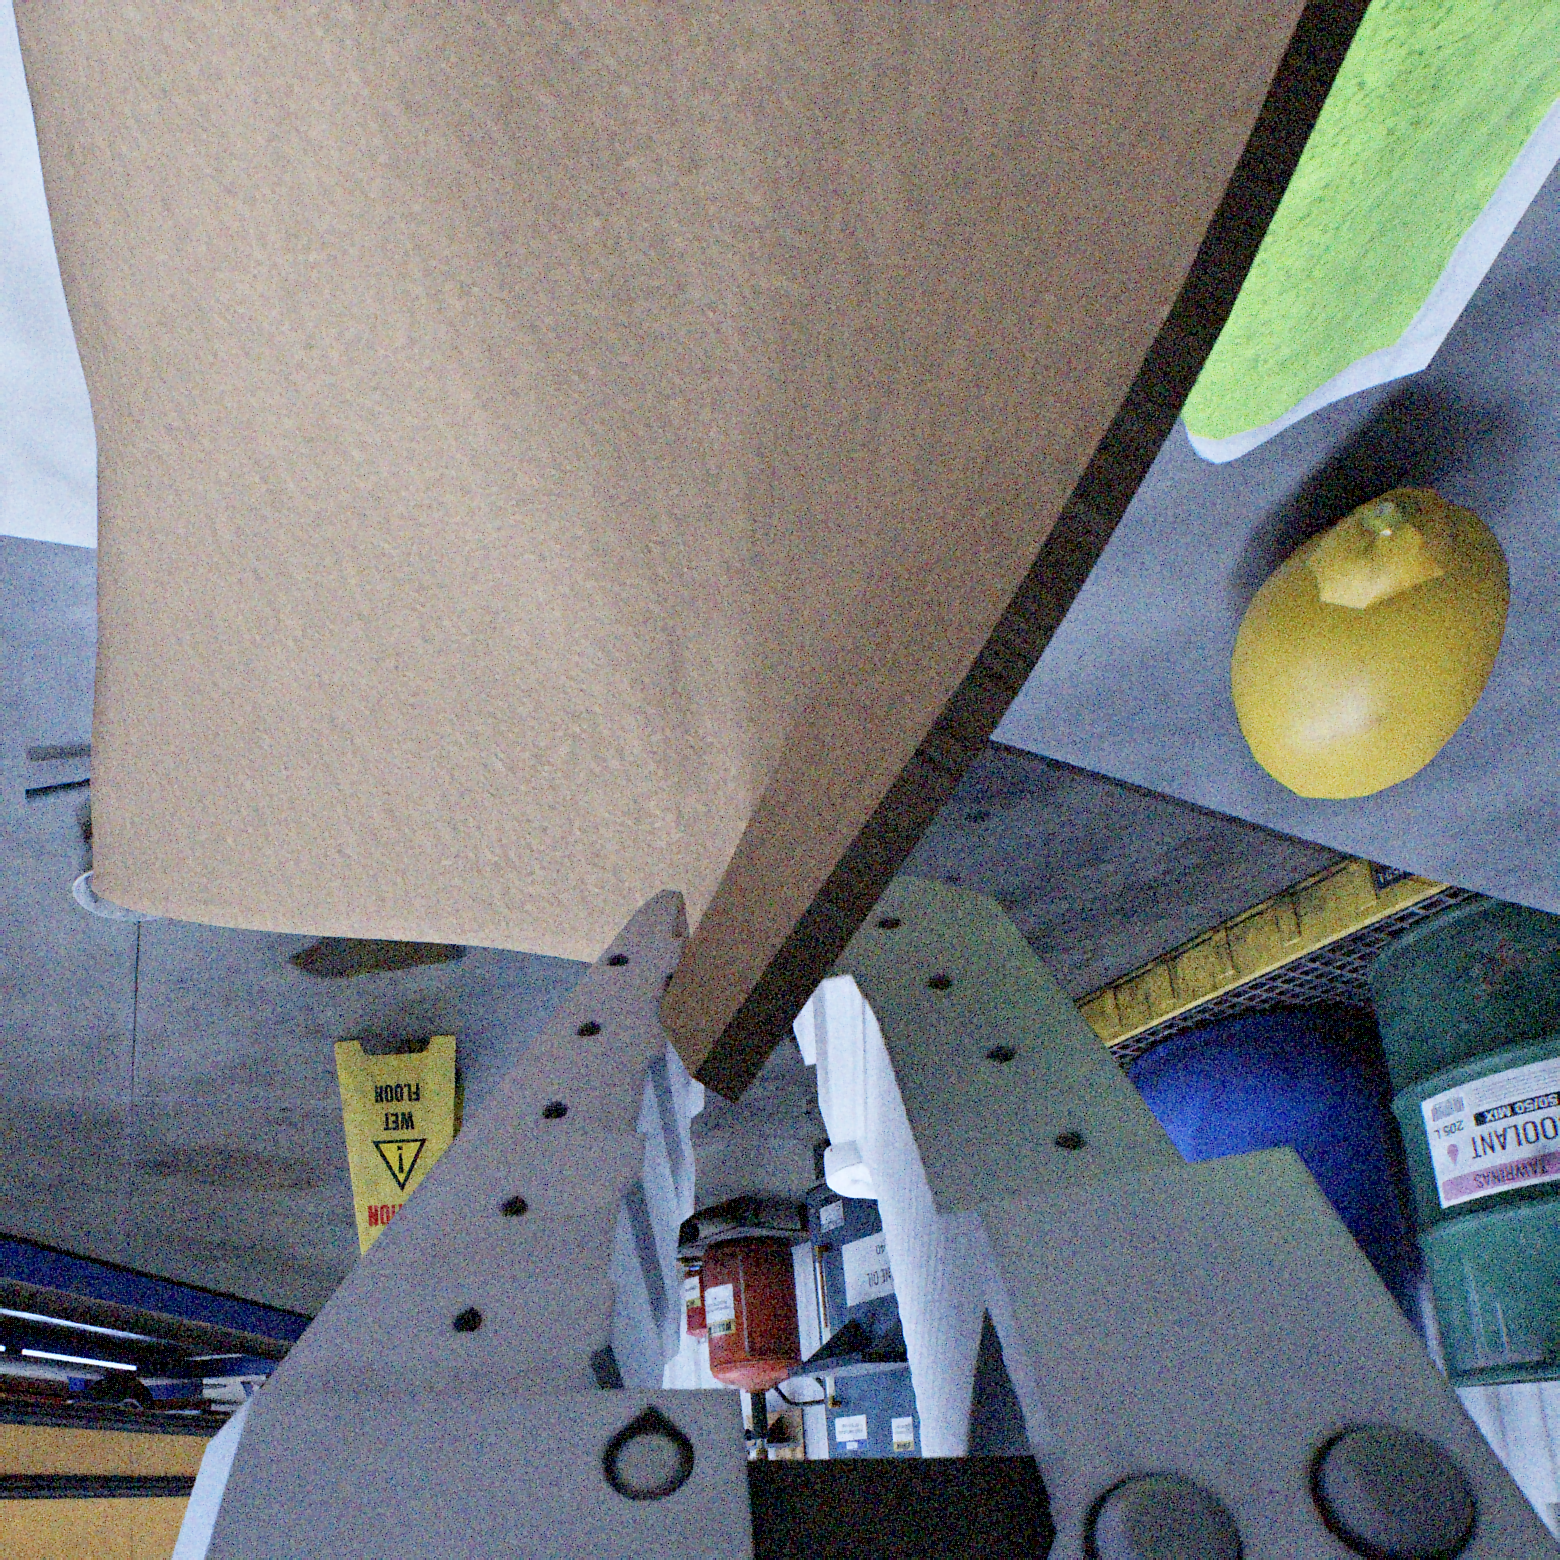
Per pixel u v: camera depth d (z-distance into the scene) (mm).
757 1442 4595
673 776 114
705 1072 66
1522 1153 1747
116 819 201
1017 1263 52
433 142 81
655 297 81
